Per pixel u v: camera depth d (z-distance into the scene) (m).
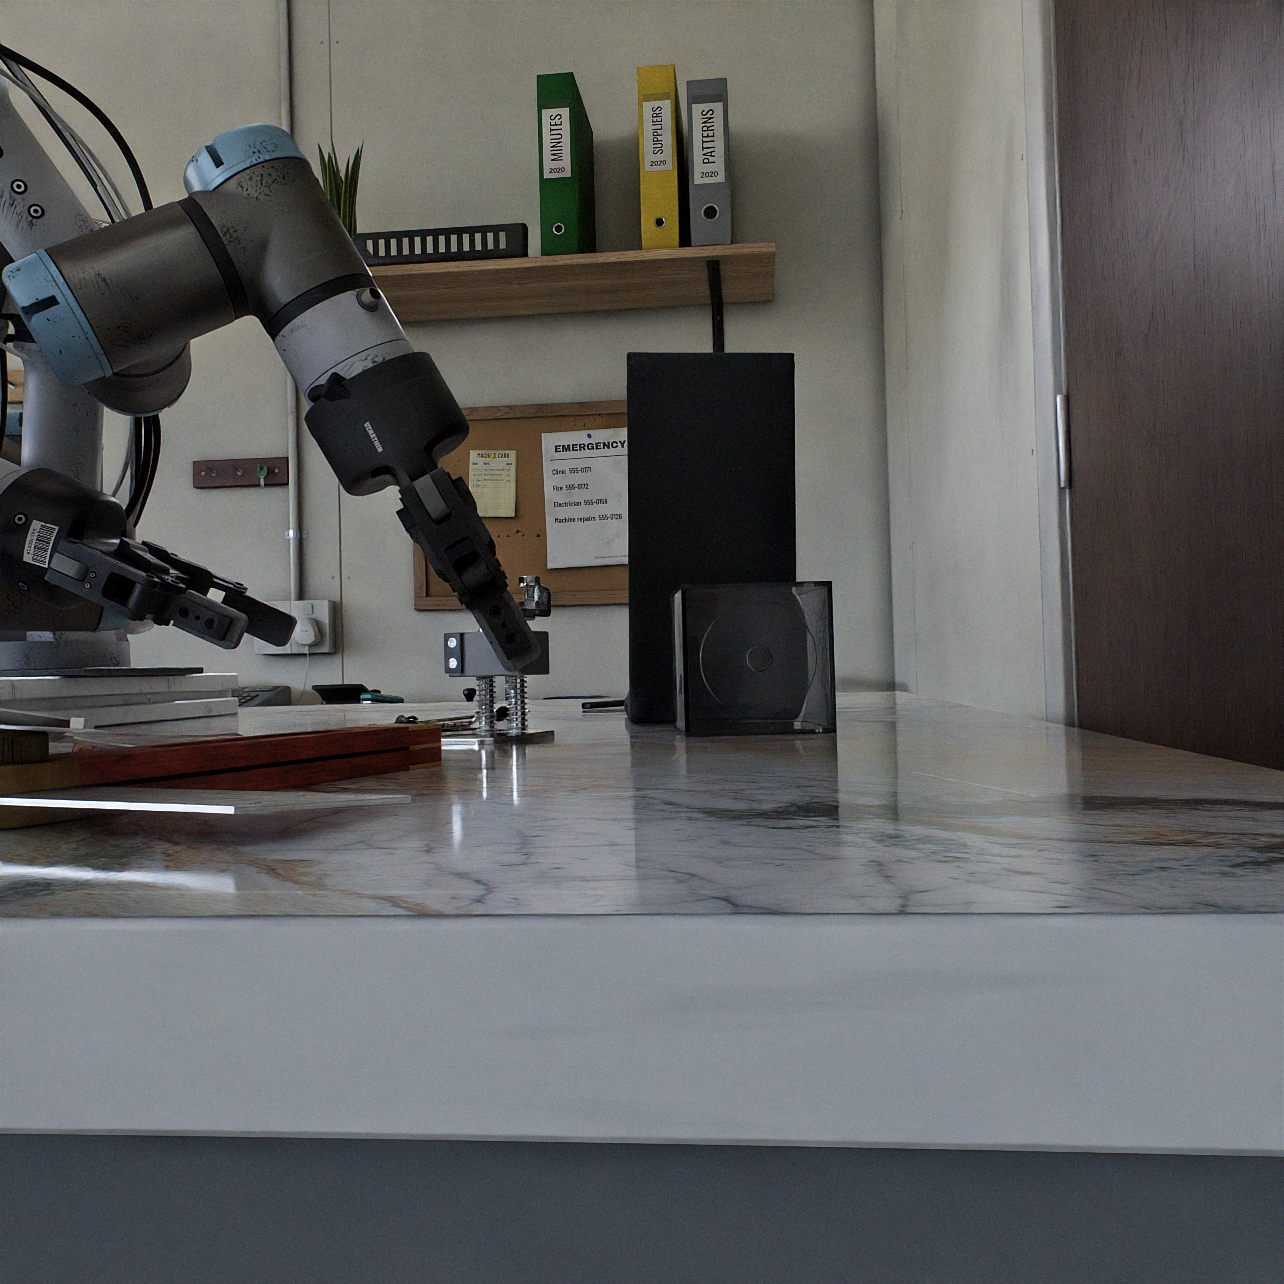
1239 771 0.343
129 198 2.629
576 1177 0.178
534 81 2.543
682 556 0.723
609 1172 0.177
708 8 2.509
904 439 2.168
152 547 0.708
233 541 2.585
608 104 2.525
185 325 0.576
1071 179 1.085
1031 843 0.221
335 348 0.581
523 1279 0.178
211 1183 0.184
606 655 2.496
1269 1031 0.158
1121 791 0.301
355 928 0.172
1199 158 0.783
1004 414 1.321
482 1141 0.179
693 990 0.166
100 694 0.898
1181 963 0.159
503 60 2.551
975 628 1.530
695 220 2.195
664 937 0.167
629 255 2.208
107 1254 0.185
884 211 2.372
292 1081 0.173
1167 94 0.838
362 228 2.573
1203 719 0.803
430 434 0.584
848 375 2.460
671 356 0.726
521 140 2.543
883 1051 0.163
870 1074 0.163
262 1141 0.183
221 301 0.578
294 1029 0.173
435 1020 0.170
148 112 2.629
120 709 0.924
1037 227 1.154
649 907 0.172
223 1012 0.174
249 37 2.610
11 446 0.909
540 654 0.589
